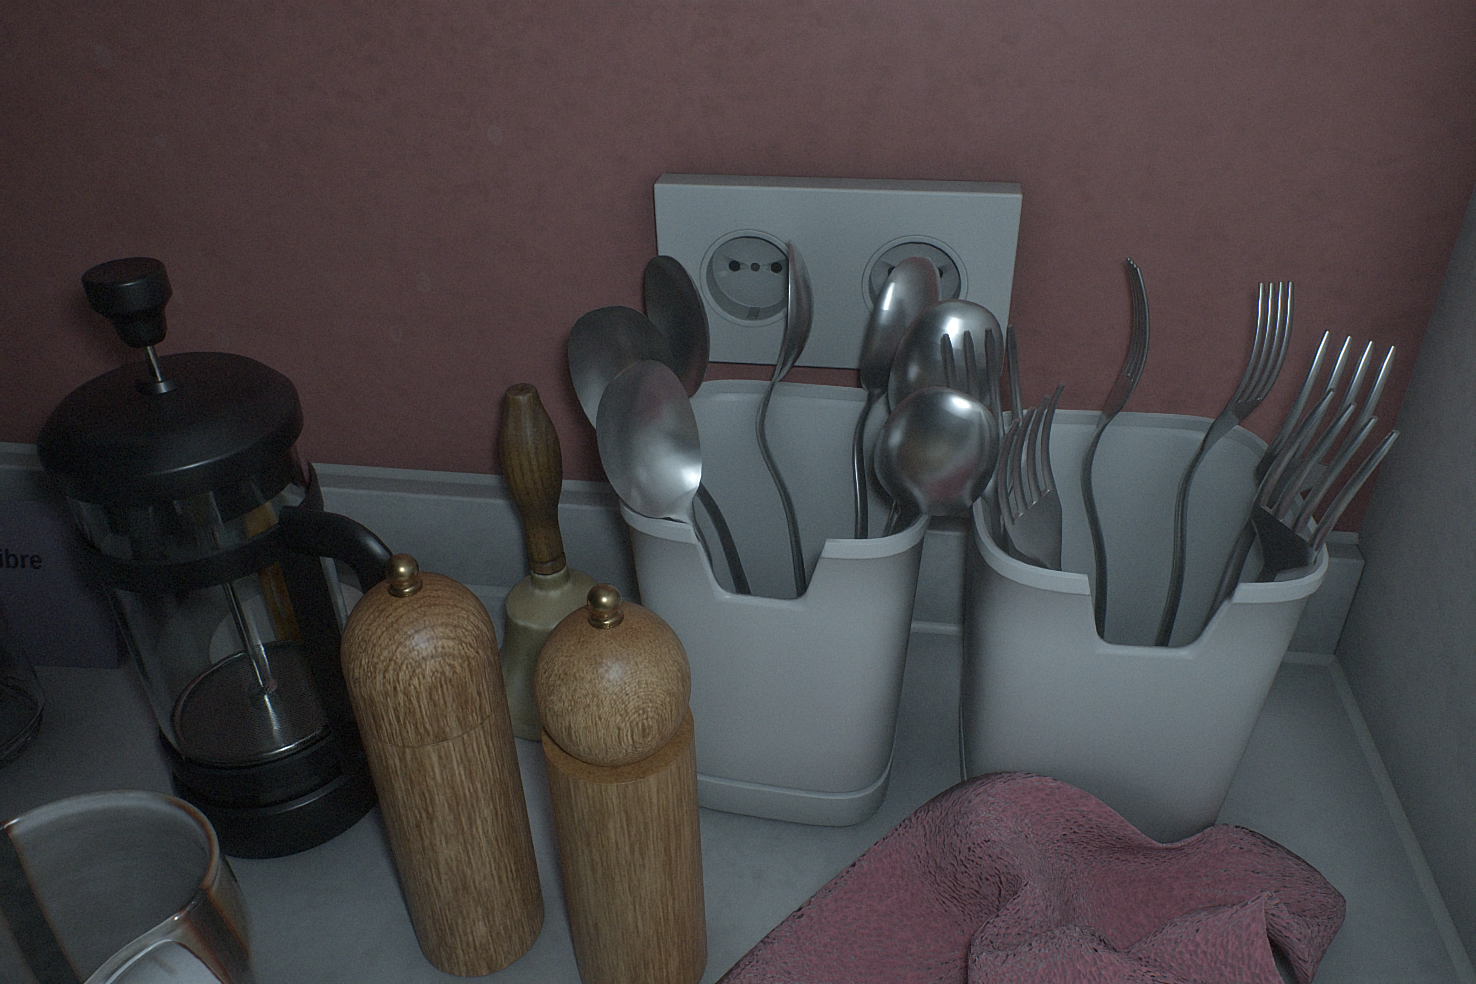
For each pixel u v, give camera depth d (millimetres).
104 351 583
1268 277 470
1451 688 430
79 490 364
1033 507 361
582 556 584
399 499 583
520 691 514
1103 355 499
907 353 401
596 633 324
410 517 588
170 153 517
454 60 474
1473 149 431
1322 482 332
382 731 346
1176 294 480
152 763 505
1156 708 386
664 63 461
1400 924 421
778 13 444
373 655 334
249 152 511
